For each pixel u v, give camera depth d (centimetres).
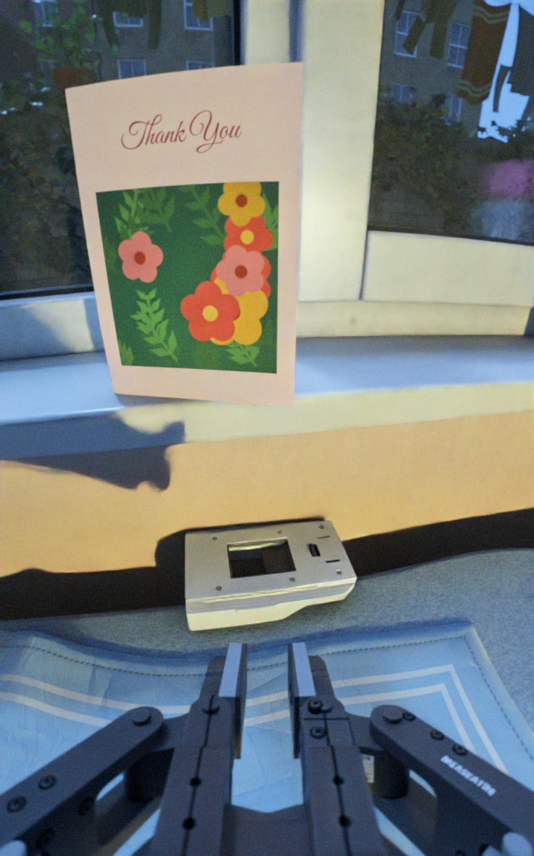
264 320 19.3
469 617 25.8
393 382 25.2
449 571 29.8
